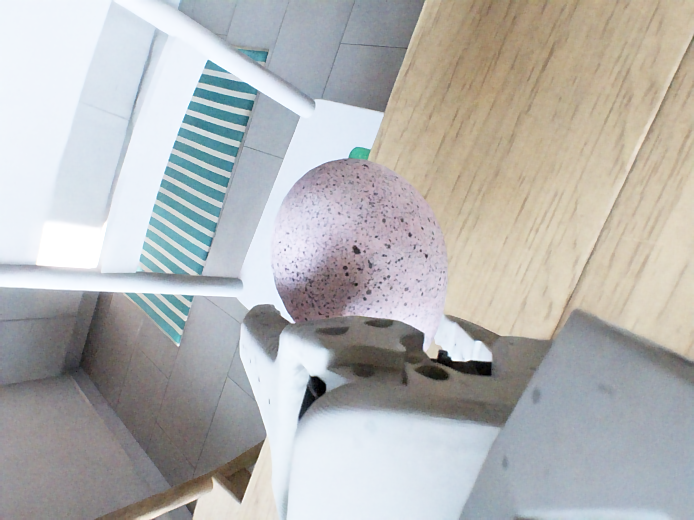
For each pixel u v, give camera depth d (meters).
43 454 1.379
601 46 0.143
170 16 0.409
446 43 0.178
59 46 0.371
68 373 1.829
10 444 1.371
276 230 0.111
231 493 0.635
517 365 0.053
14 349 1.597
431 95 0.180
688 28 0.130
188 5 1.628
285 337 0.070
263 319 0.108
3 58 0.347
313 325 0.067
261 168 1.298
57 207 1.529
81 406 1.664
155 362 1.553
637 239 0.133
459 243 0.167
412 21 1.019
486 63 0.167
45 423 1.512
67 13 0.362
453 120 0.173
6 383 1.621
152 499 0.584
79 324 1.824
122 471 1.428
